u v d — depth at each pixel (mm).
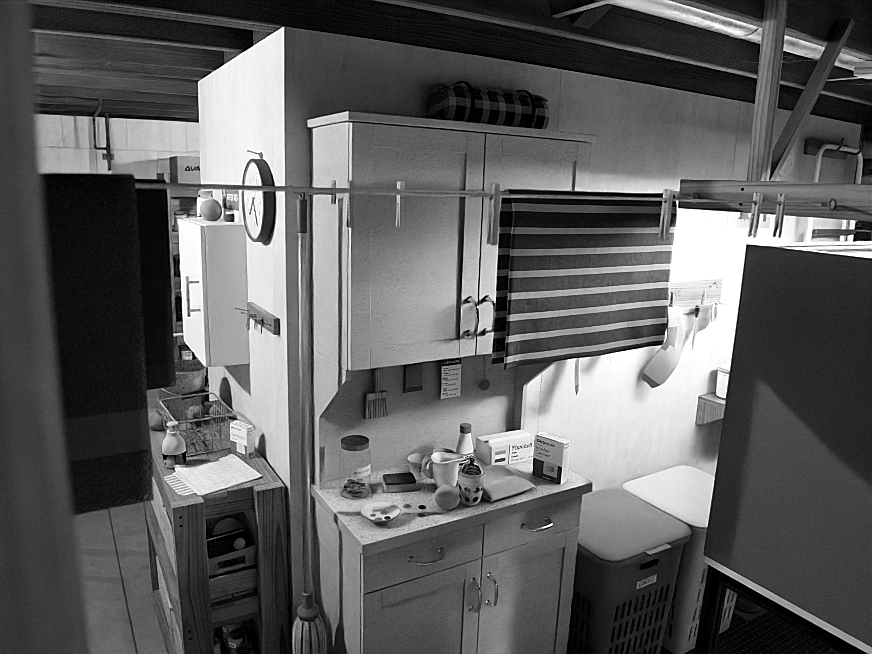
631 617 2275
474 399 2231
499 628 2016
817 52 1901
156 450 2170
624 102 2336
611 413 2627
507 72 2058
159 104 3741
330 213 1686
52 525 123
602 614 2204
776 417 1642
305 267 1645
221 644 2358
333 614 1930
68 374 628
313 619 1841
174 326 4396
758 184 1464
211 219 2254
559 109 2192
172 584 2056
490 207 876
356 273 1611
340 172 1609
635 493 2601
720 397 2842
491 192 871
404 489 1943
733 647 2577
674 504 2504
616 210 1447
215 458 2128
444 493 1813
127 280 641
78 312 623
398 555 1744
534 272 1356
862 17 1664
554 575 2097
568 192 1383
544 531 2018
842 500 1510
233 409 2532
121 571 2965
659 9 1549
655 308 1578
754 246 1657
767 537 1687
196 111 3855
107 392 651
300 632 1833
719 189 1553
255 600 2025
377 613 1747
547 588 2093
